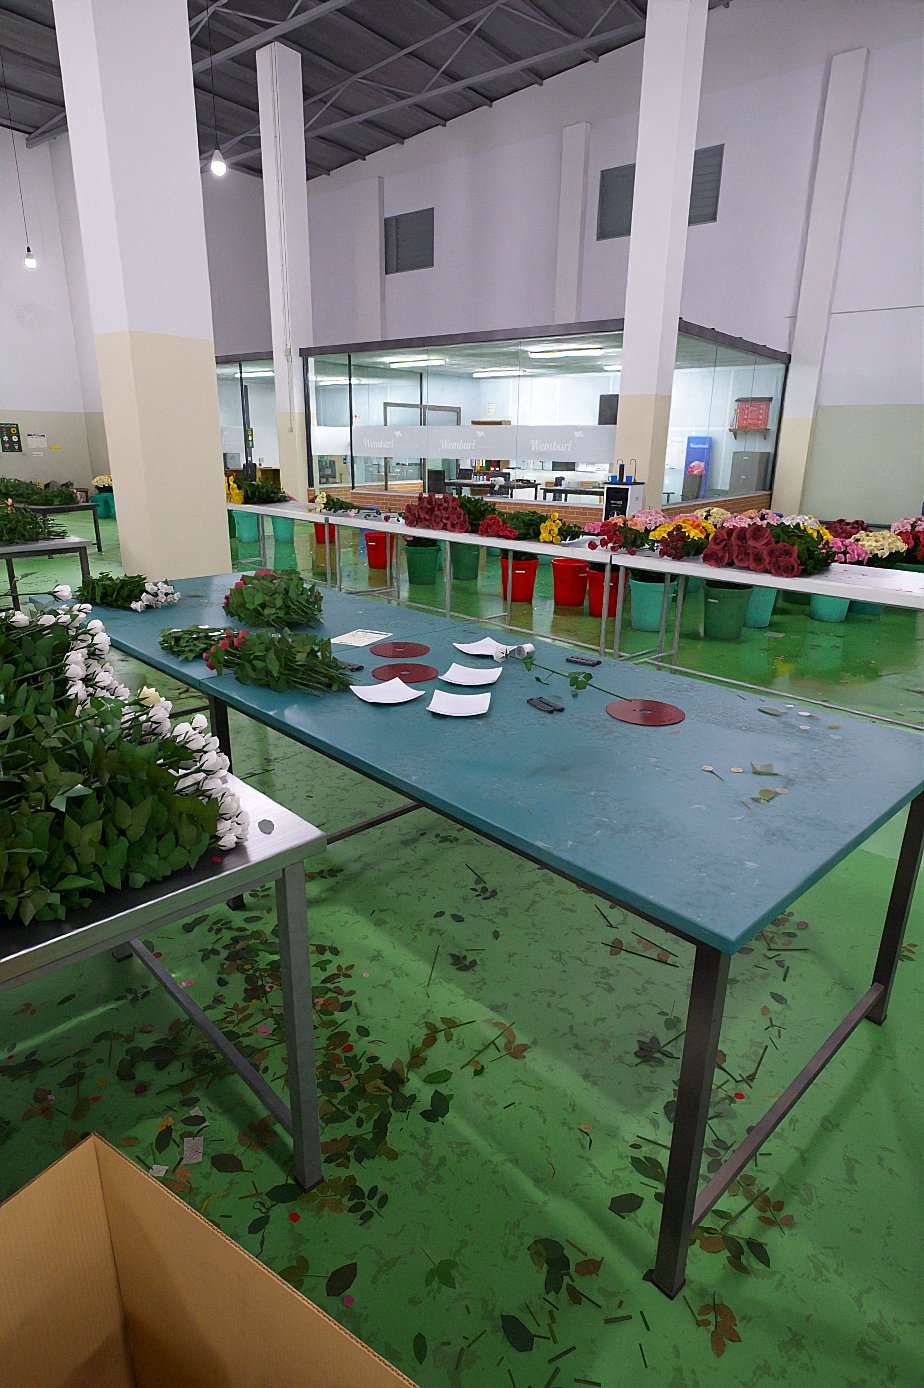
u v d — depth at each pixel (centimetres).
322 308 1981.2
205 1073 183.3
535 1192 155.4
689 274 1418.2
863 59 1173.2
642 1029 199.0
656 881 122.2
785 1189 156.6
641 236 909.6
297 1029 142.2
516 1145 165.8
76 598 322.4
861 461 1320.7
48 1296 100.7
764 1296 136.9
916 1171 160.8
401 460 1940.1
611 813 144.4
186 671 229.8
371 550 901.9
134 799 114.9
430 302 1776.5
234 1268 89.6
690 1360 127.2
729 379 1418.2
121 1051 190.1
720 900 117.2
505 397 1714.4
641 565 412.9
